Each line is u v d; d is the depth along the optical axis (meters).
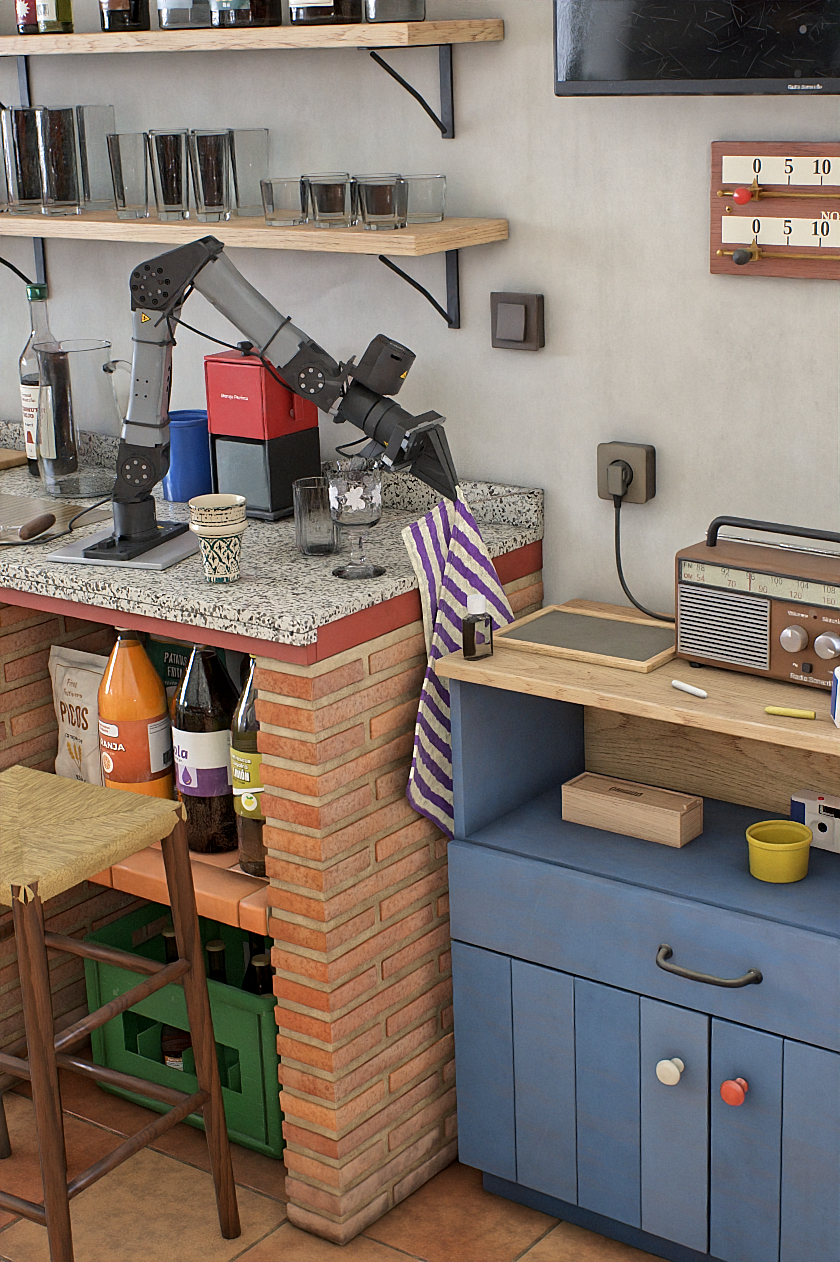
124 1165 3.055
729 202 2.624
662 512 2.831
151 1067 3.176
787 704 2.475
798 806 2.694
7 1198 2.601
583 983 2.685
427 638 2.760
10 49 3.060
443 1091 2.979
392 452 2.748
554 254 2.829
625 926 2.617
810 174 2.546
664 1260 2.775
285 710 2.623
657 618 2.831
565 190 2.792
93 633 3.274
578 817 2.801
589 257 2.796
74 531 3.032
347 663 2.640
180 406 3.345
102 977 3.193
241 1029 3.023
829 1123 2.503
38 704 3.205
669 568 2.848
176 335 3.309
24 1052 2.920
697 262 2.697
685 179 2.676
